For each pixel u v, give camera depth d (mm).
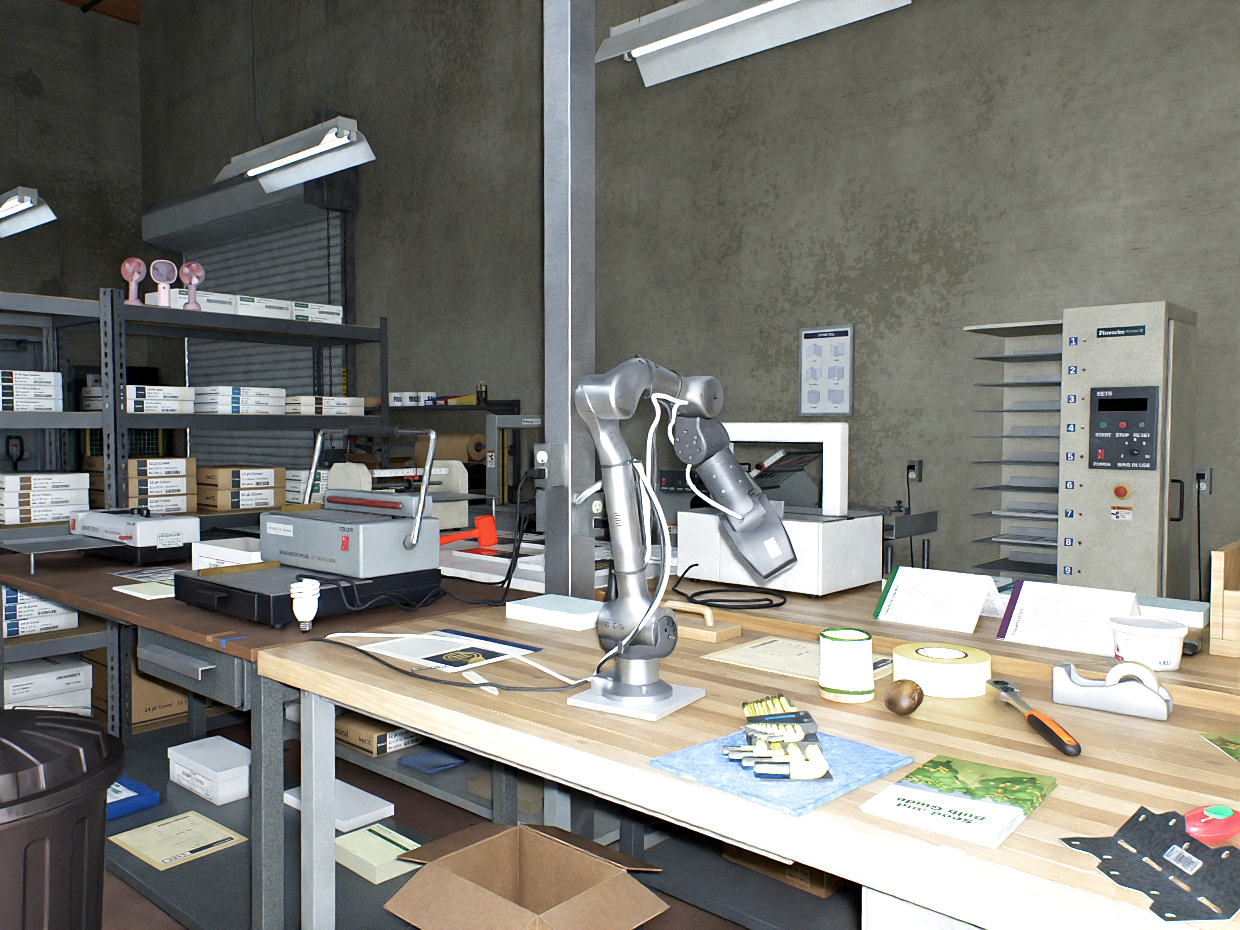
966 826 993
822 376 4998
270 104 8596
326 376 8077
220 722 4092
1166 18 3940
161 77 9989
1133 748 1262
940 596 2042
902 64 4678
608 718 1371
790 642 1844
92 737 1904
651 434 1423
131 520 2838
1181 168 3917
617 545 1409
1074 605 1861
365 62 7622
